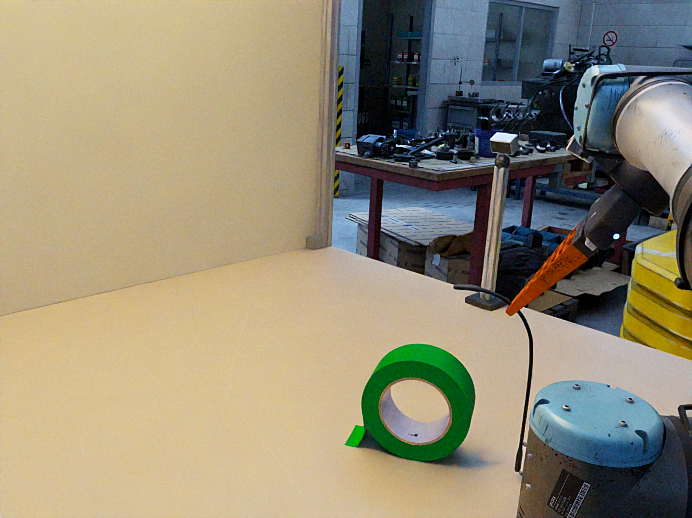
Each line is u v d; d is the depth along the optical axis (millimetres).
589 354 1063
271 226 1484
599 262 3926
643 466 446
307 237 1561
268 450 768
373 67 11038
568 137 3740
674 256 1548
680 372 1015
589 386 507
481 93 7622
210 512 661
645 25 8124
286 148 1461
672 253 1573
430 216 3943
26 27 1029
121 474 712
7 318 1096
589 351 1074
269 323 1125
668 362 1047
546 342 1101
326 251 1550
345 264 1461
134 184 1222
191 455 751
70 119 1111
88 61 1109
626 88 472
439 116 7204
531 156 3281
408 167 2812
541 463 472
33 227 1109
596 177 8325
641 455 443
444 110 7238
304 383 927
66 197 1137
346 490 704
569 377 982
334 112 1497
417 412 865
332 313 1182
